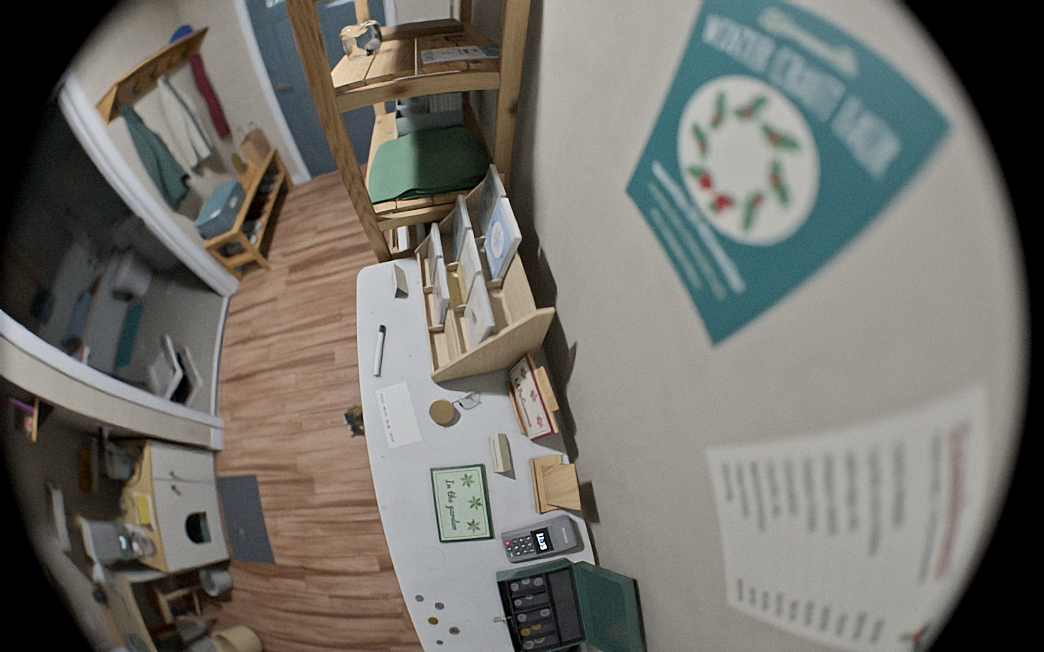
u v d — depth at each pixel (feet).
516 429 2.385
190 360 4.299
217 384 4.363
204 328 4.782
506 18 1.086
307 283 5.432
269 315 5.081
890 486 0.197
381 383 2.430
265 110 4.212
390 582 3.541
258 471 3.909
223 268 4.741
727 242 0.645
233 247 4.747
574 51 0.974
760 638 0.416
